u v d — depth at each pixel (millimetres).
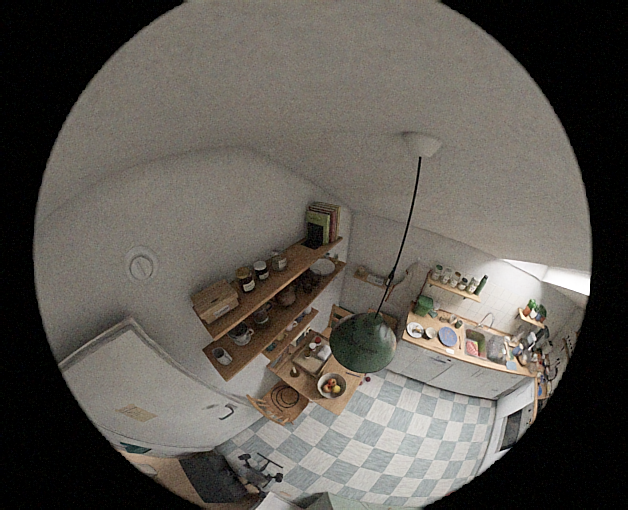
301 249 1013
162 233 413
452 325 1321
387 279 1871
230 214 635
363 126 264
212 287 594
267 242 875
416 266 1545
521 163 86
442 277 1336
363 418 1205
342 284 2353
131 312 332
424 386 1402
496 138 82
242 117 190
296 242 1091
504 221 345
